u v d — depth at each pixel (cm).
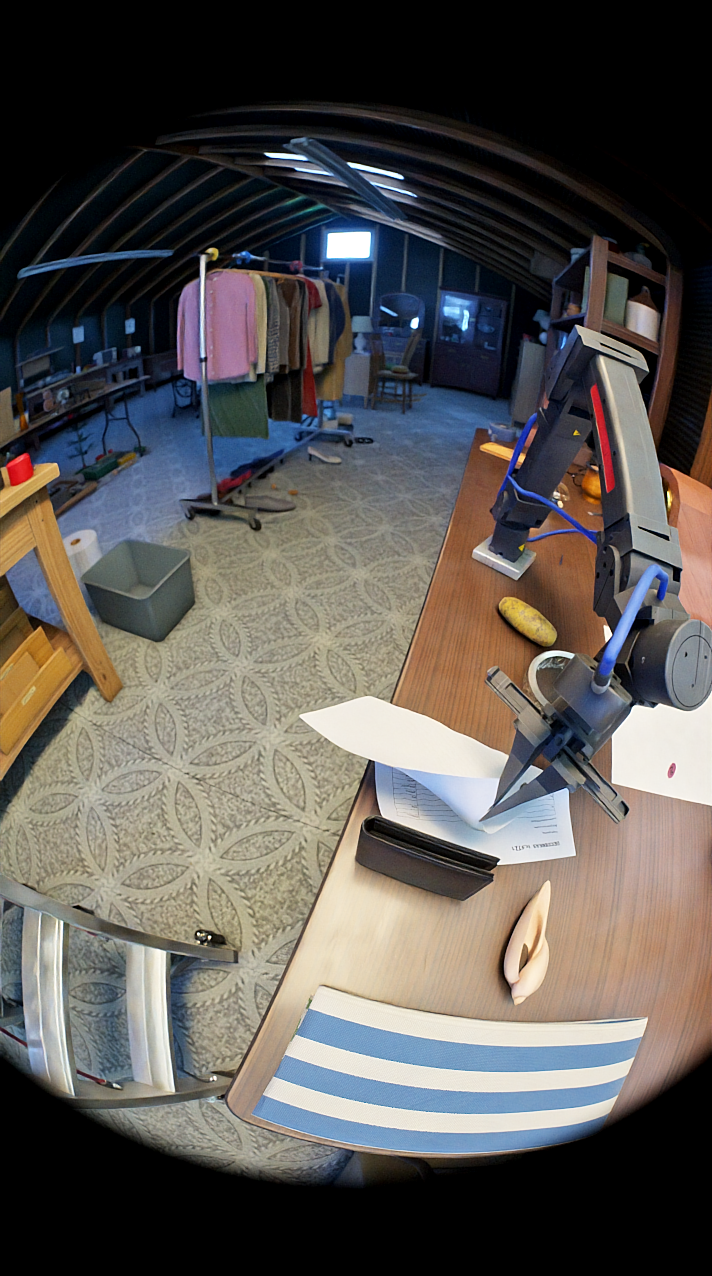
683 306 82.5
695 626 20.8
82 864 88.3
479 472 102.7
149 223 233.2
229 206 275.4
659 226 55.7
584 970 24.7
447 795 30.8
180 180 166.3
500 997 24.2
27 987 26.8
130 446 341.5
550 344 203.8
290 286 161.5
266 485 259.4
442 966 27.1
